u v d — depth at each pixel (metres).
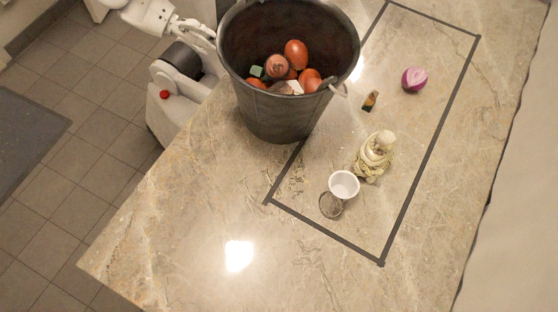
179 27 0.848
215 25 1.026
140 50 1.978
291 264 0.817
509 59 1.090
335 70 0.850
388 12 1.158
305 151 0.938
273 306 0.779
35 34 1.981
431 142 0.960
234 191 0.887
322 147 0.945
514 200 0.767
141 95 1.854
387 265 0.822
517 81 1.055
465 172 0.926
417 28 1.132
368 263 0.823
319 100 0.741
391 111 0.998
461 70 1.066
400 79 1.045
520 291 0.593
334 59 0.849
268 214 0.865
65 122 1.769
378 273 0.814
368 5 1.169
